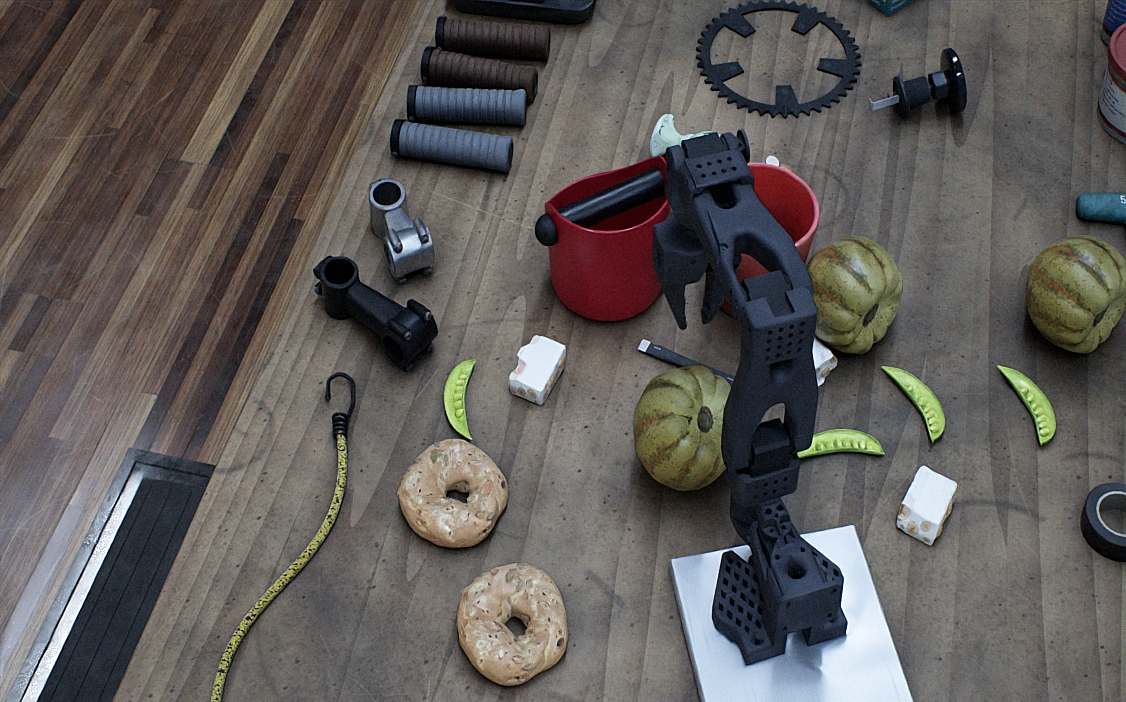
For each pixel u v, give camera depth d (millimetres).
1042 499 1266
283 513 1270
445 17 1629
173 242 2725
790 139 1548
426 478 1254
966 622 1195
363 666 1179
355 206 1498
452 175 1523
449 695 1162
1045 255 1338
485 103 1546
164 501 2365
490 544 1248
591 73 1618
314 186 2810
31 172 2847
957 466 1289
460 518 1228
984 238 1456
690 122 1567
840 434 1307
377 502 1276
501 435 1318
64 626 2229
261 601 1208
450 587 1223
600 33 1660
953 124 1558
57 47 3077
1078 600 1205
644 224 1312
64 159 2867
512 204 1496
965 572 1223
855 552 1219
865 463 1292
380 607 1212
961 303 1404
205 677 1176
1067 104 1574
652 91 1598
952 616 1198
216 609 1213
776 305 1046
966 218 1473
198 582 1230
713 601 1176
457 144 1508
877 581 1219
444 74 1588
